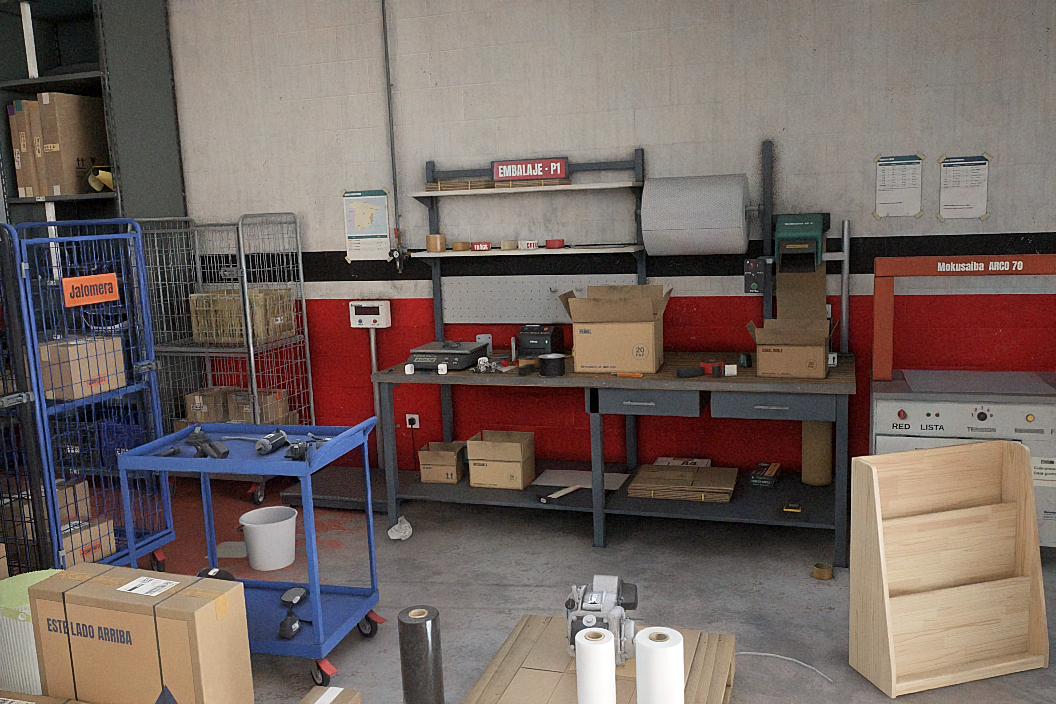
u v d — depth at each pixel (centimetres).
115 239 622.7
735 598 392.8
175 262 579.1
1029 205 445.0
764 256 482.2
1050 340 451.6
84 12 583.1
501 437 512.0
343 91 551.5
